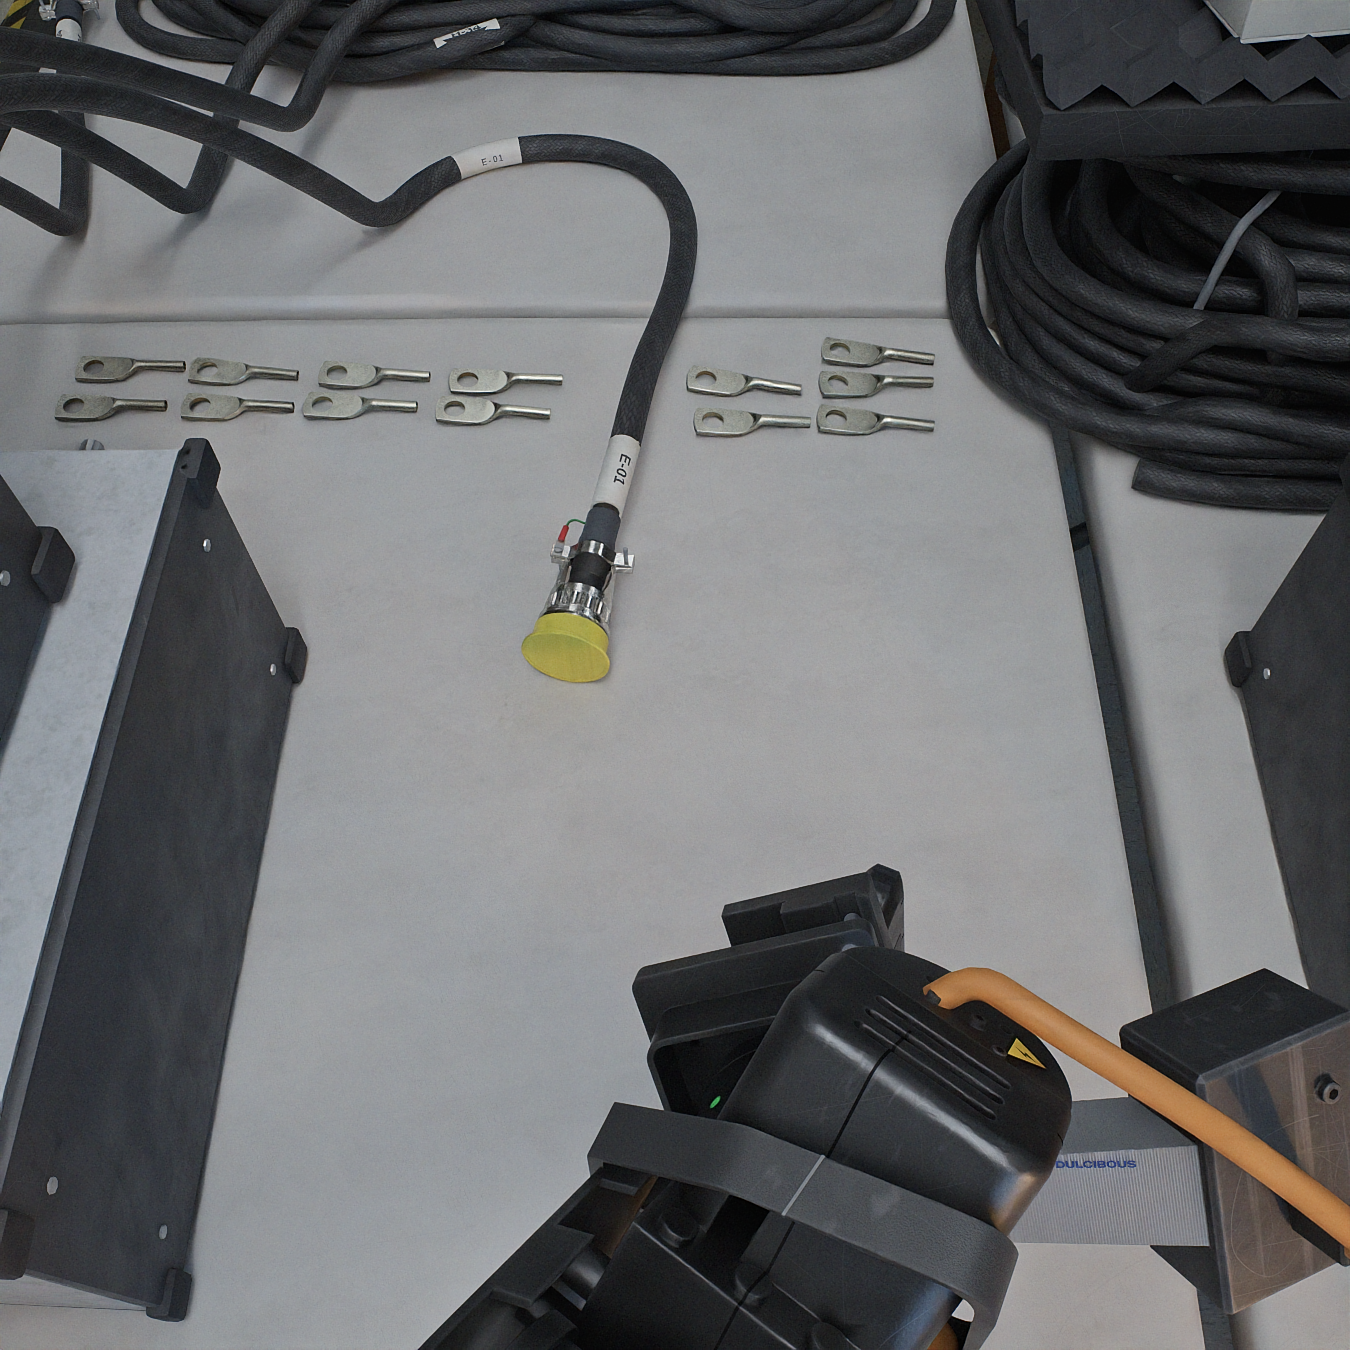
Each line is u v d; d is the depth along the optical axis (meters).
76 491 0.550
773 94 0.973
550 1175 0.572
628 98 0.973
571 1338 0.232
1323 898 0.591
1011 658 0.708
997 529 0.754
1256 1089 0.289
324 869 0.650
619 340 0.839
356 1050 0.602
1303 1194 0.257
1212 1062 0.289
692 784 0.671
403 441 0.797
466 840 0.657
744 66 0.974
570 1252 0.232
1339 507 0.578
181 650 0.547
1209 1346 1.181
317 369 0.830
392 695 0.702
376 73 0.966
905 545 0.749
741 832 0.657
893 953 0.289
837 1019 0.234
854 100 0.968
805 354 0.830
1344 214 0.849
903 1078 0.226
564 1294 0.272
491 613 0.729
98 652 0.507
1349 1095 0.298
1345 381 0.712
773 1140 0.231
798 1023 0.233
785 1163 0.228
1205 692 0.695
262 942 0.630
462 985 0.618
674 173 0.926
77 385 0.828
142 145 0.957
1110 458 0.781
